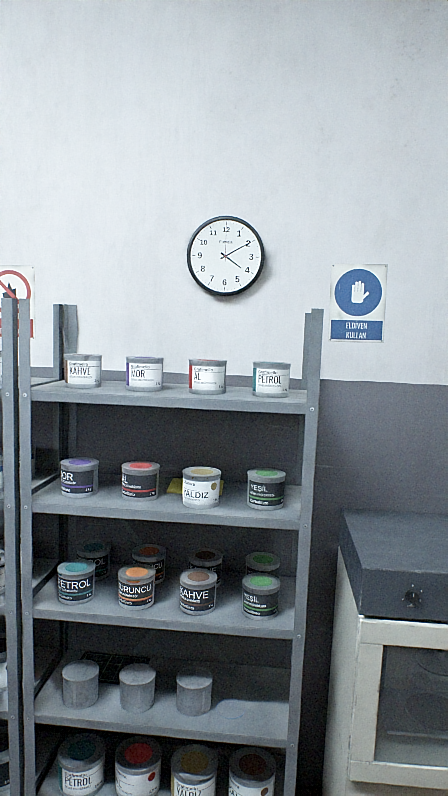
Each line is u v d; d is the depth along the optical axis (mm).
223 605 1875
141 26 1940
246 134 1953
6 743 2035
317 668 2168
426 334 1981
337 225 1963
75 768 1938
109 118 1987
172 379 2081
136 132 1985
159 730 1817
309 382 1634
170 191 1999
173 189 1998
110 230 2035
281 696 1993
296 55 1907
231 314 2033
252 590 1778
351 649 1613
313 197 1959
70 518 2172
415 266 1957
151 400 1686
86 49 1965
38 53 1981
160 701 1941
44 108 2003
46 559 2184
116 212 2025
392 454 2043
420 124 1899
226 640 2187
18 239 2068
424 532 1794
